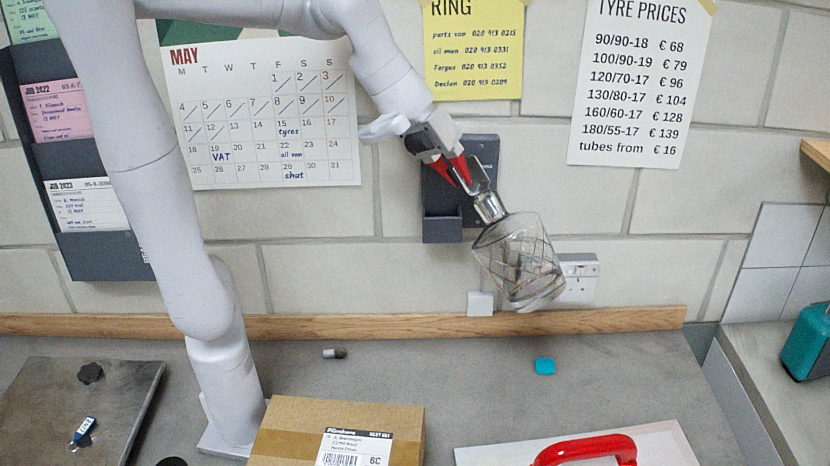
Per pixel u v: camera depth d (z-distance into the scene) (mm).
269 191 937
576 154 912
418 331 1106
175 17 584
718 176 944
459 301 1088
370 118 874
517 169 929
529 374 1036
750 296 1099
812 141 887
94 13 469
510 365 1056
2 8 715
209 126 857
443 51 809
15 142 856
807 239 1018
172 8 571
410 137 770
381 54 693
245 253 1009
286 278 1043
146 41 777
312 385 1011
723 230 1011
